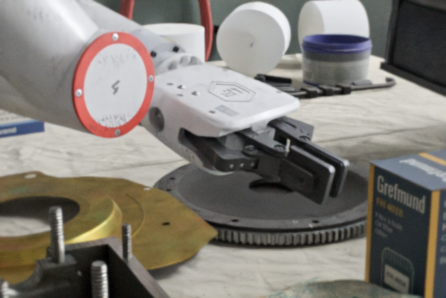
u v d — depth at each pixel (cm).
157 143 126.7
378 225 77.1
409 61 121.3
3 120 129.3
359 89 156.9
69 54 61.8
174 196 99.3
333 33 170.5
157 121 70.8
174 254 84.0
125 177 112.2
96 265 43.8
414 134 131.1
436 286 72.7
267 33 169.4
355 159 119.2
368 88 157.6
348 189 102.3
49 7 59.7
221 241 91.8
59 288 52.3
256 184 109.3
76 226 88.9
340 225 91.3
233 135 68.1
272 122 70.6
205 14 286.6
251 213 94.9
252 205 97.0
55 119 65.5
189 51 163.4
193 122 67.4
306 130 72.2
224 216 93.1
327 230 90.5
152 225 91.1
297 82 166.4
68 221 97.5
